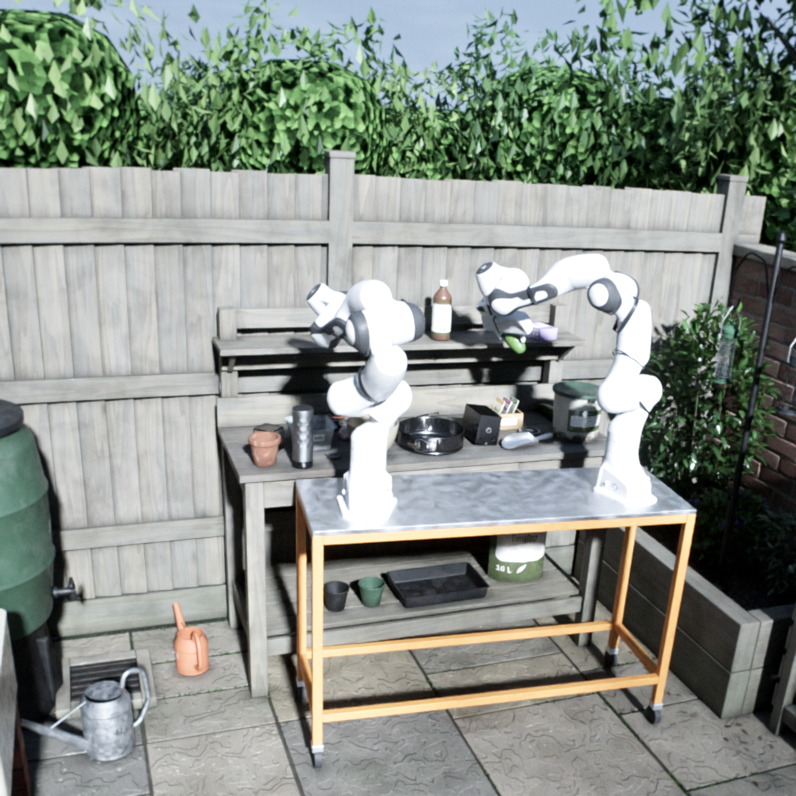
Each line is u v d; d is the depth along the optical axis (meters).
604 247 3.843
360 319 2.460
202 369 3.451
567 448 3.491
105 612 3.668
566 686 3.217
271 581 3.687
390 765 3.081
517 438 3.489
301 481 3.050
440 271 3.646
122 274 3.211
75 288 3.178
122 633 3.712
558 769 3.122
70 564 3.551
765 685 3.463
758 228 4.115
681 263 4.035
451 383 3.826
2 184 2.967
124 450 3.457
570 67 6.033
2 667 2.390
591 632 3.855
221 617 3.886
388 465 3.196
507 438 3.469
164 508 3.599
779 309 3.876
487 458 3.331
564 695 3.529
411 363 3.619
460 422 3.689
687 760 3.210
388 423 2.804
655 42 5.518
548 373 3.894
